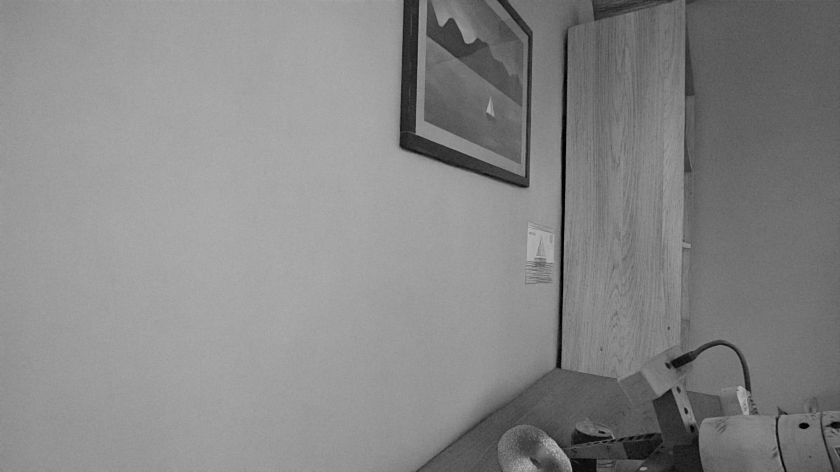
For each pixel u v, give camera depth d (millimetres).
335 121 585
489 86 953
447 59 802
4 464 310
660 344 1275
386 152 678
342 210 600
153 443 398
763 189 1872
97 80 356
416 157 747
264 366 498
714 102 1978
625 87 1341
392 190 692
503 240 1064
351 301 618
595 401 1079
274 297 509
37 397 326
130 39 376
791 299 1811
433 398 807
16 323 316
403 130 700
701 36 2009
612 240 1356
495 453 797
